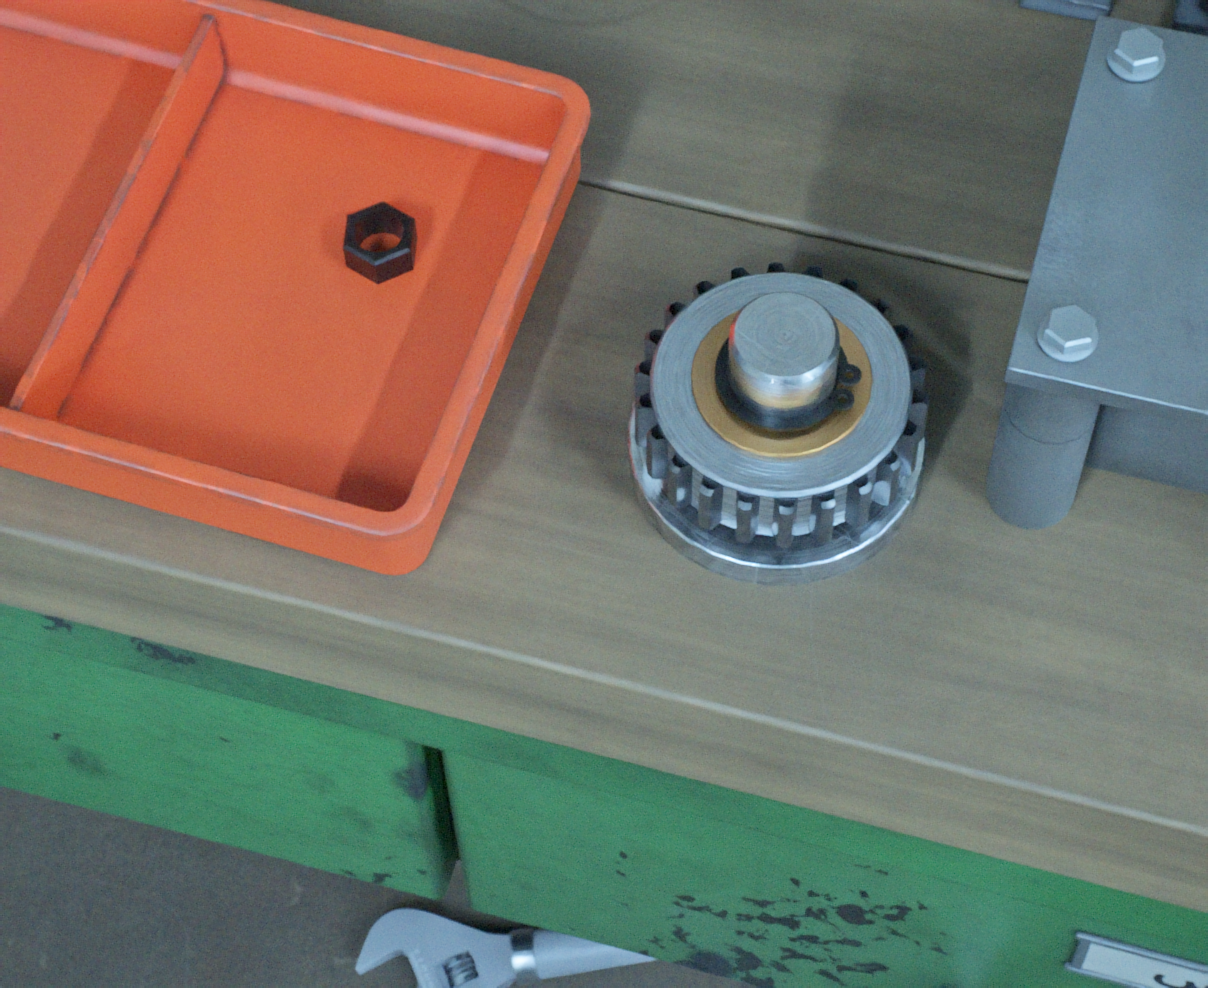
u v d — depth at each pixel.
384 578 0.635
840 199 0.686
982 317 0.668
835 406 0.612
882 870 0.711
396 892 1.296
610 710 0.634
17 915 1.294
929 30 0.712
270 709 0.736
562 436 0.653
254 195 0.685
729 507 0.615
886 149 0.693
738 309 0.630
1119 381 0.578
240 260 0.675
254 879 1.300
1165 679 0.618
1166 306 0.587
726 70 0.707
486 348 0.630
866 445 0.611
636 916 0.795
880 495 0.622
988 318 0.667
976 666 0.621
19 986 1.277
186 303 0.669
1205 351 0.582
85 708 0.774
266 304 0.668
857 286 0.634
